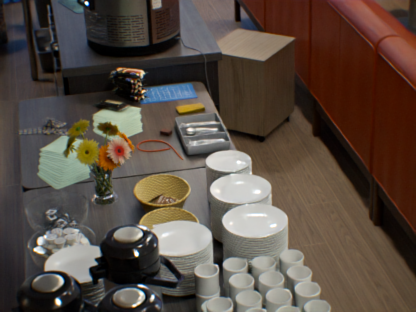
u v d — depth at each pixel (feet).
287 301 9.273
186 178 12.666
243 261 9.947
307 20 18.439
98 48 15.596
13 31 25.461
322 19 17.452
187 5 17.689
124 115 14.426
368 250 15.473
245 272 9.844
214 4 26.837
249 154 18.628
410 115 13.746
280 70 18.933
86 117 14.496
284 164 18.207
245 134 19.419
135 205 12.085
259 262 10.019
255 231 10.274
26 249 11.264
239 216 10.557
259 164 18.245
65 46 16.016
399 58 14.072
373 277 14.798
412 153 13.865
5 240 16.156
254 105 18.716
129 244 8.918
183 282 10.150
